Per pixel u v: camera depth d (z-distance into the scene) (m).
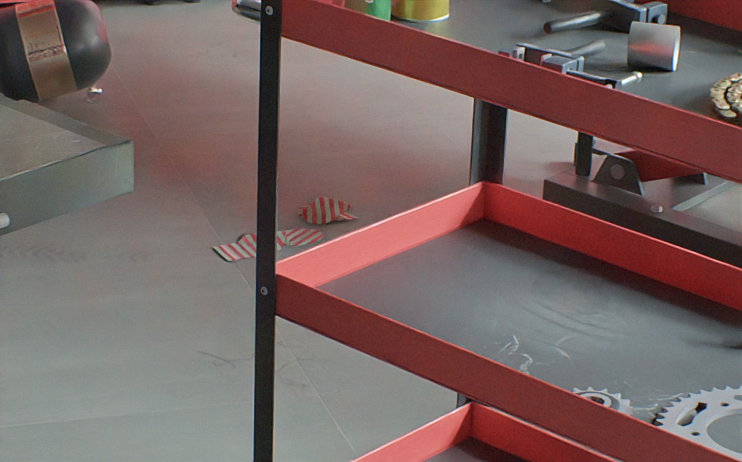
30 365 3.581
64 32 4.624
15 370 3.562
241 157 4.494
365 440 3.386
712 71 2.372
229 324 3.756
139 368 3.587
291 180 4.385
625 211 4.187
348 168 4.458
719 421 2.350
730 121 2.193
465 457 2.927
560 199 4.289
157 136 4.591
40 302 3.809
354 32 2.363
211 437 3.377
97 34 4.657
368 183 4.385
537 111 2.220
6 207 2.484
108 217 4.175
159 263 3.984
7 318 3.744
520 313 2.591
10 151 2.551
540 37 2.460
